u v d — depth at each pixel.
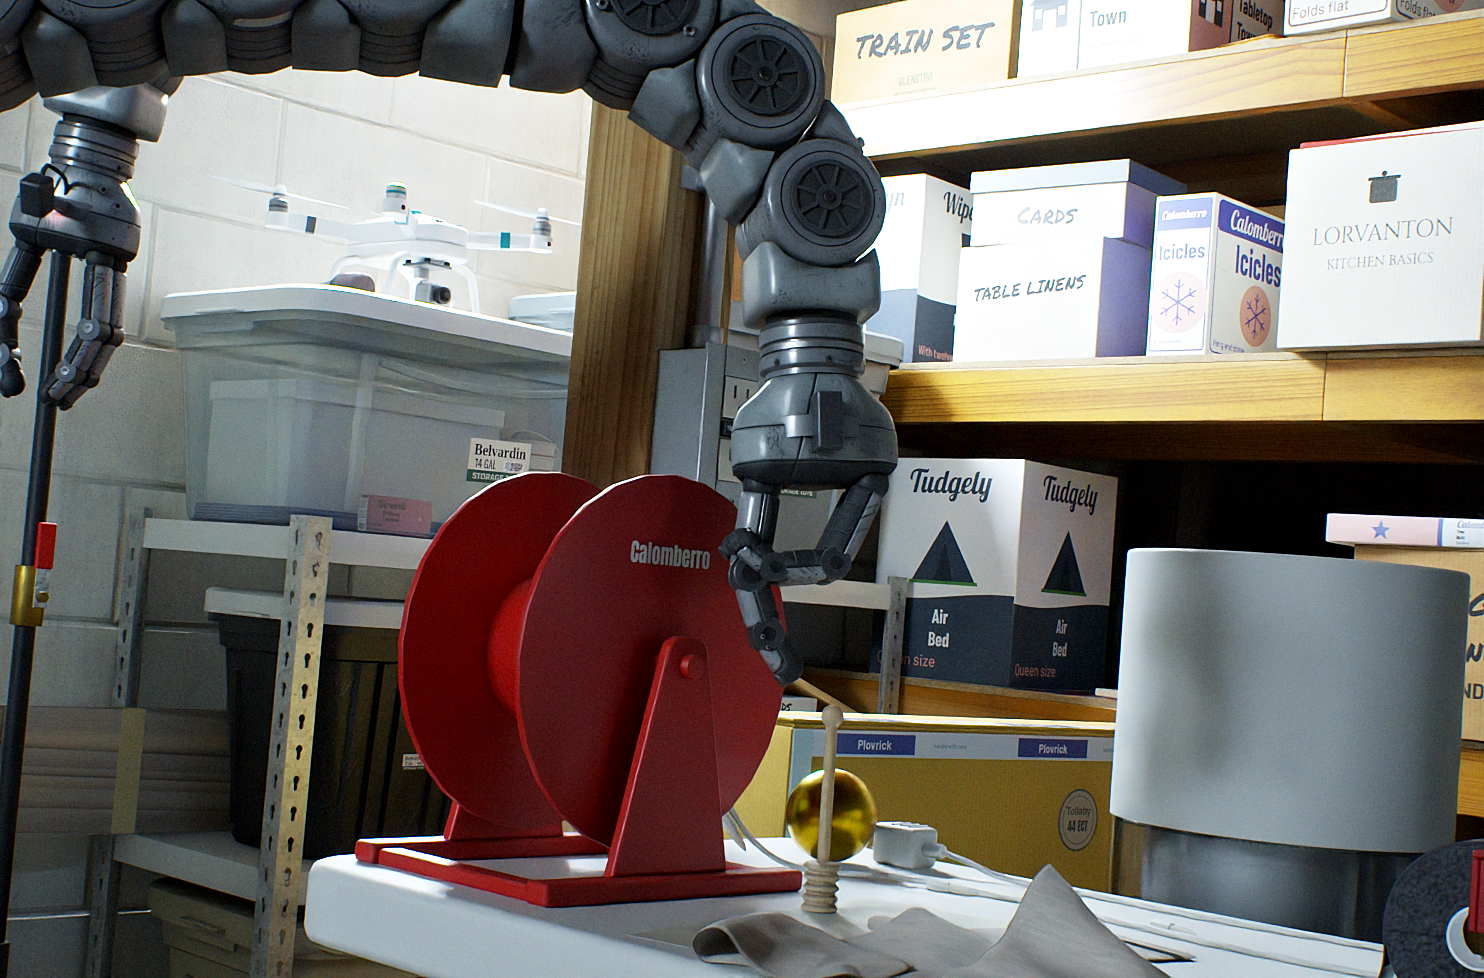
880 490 1.121
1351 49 2.962
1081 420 3.230
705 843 1.135
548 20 1.101
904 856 1.325
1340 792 1.346
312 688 2.571
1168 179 3.339
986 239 3.406
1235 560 1.376
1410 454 3.451
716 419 1.397
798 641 3.932
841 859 1.314
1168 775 1.397
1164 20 3.206
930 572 3.419
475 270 3.349
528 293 3.427
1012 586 3.308
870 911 1.120
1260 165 3.706
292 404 2.712
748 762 1.190
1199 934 1.138
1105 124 3.252
